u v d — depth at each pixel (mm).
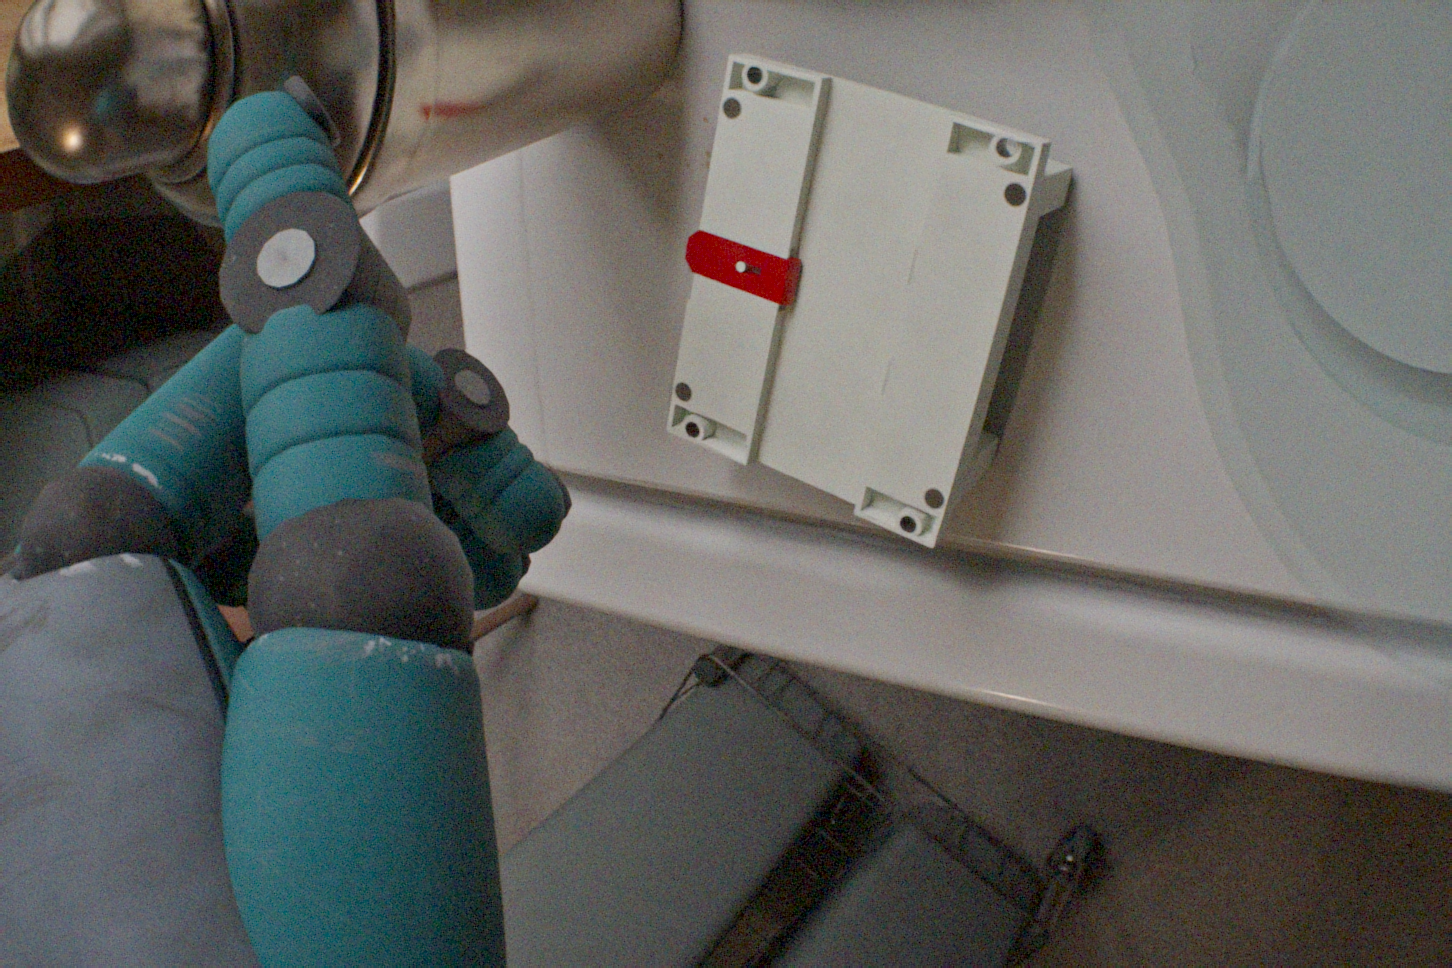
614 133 371
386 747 91
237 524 159
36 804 81
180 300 1942
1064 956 1437
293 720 89
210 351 122
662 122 361
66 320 2068
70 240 2107
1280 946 1260
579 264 397
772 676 1339
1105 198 299
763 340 322
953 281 287
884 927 1119
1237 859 1256
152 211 1908
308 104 122
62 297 2187
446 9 236
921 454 308
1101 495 330
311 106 122
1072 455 330
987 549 373
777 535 408
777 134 299
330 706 90
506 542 156
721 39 340
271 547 100
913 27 309
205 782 86
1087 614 351
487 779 101
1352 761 316
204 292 1893
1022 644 364
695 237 323
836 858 1580
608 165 377
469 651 178
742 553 410
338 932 82
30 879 80
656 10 326
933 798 1457
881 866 1199
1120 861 1343
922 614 380
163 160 217
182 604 95
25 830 81
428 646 99
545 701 1772
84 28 184
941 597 375
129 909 78
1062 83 294
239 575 157
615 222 383
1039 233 313
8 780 84
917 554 386
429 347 1639
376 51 222
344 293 109
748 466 390
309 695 90
